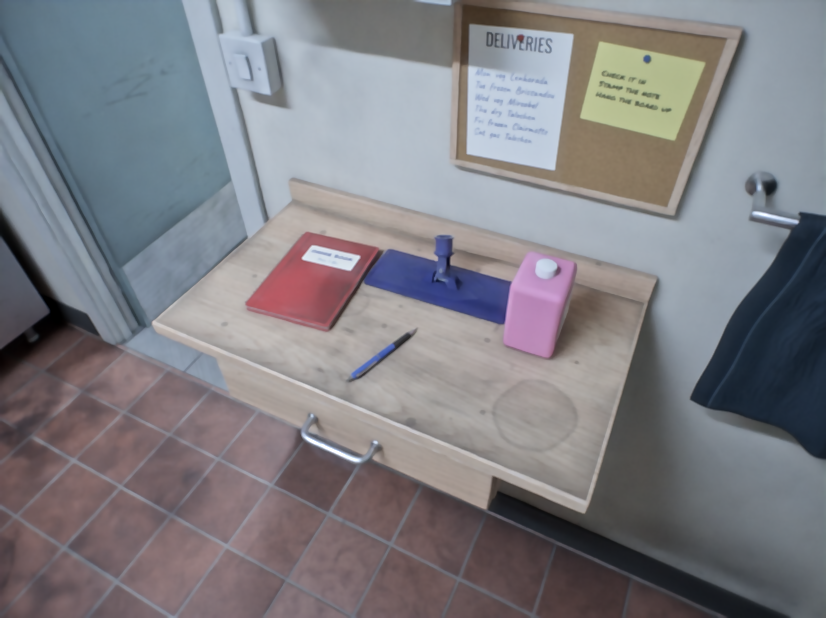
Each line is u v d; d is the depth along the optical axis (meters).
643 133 0.740
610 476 1.272
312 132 1.018
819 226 0.644
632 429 1.139
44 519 1.637
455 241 1.006
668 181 0.766
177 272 2.236
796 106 0.656
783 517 1.104
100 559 1.551
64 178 1.743
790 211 0.733
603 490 1.319
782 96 0.656
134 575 1.518
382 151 0.973
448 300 0.904
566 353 0.829
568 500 0.673
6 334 1.923
